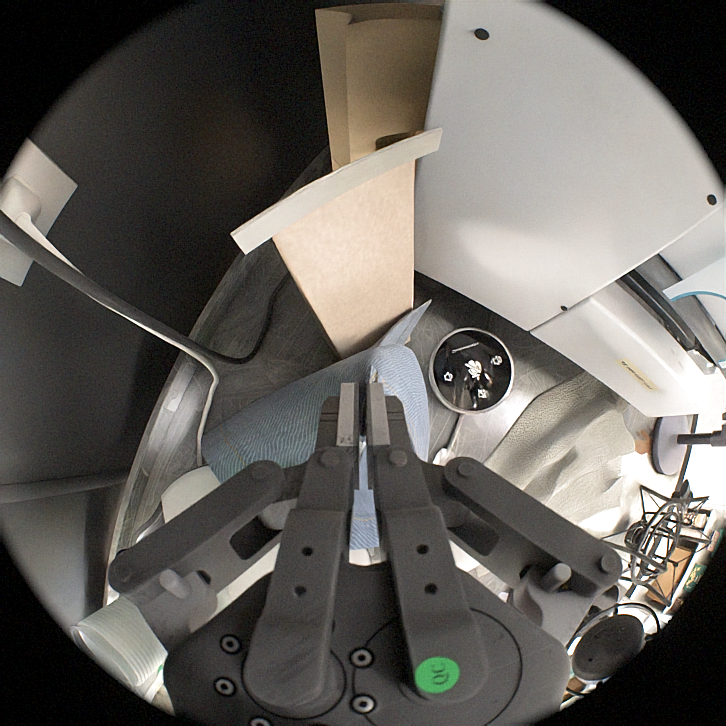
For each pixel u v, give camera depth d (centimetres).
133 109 12.1
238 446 12.8
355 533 11.2
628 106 5.4
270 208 9.9
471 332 33.1
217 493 6.8
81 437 22.0
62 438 19.1
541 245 17.8
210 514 6.2
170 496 11.3
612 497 30.2
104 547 28.5
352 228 14.4
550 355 34.2
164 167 19.0
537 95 8.2
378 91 18.3
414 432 15.3
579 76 5.9
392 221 15.8
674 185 6.8
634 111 5.4
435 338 34.8
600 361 25.5
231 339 35.3
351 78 16.1
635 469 30.9
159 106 14.0
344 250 15.5
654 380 20.9
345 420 9.7
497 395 31.2
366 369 13.0
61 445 19.1
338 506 6.7
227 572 6.3
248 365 34.7
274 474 7.5
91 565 25.1
